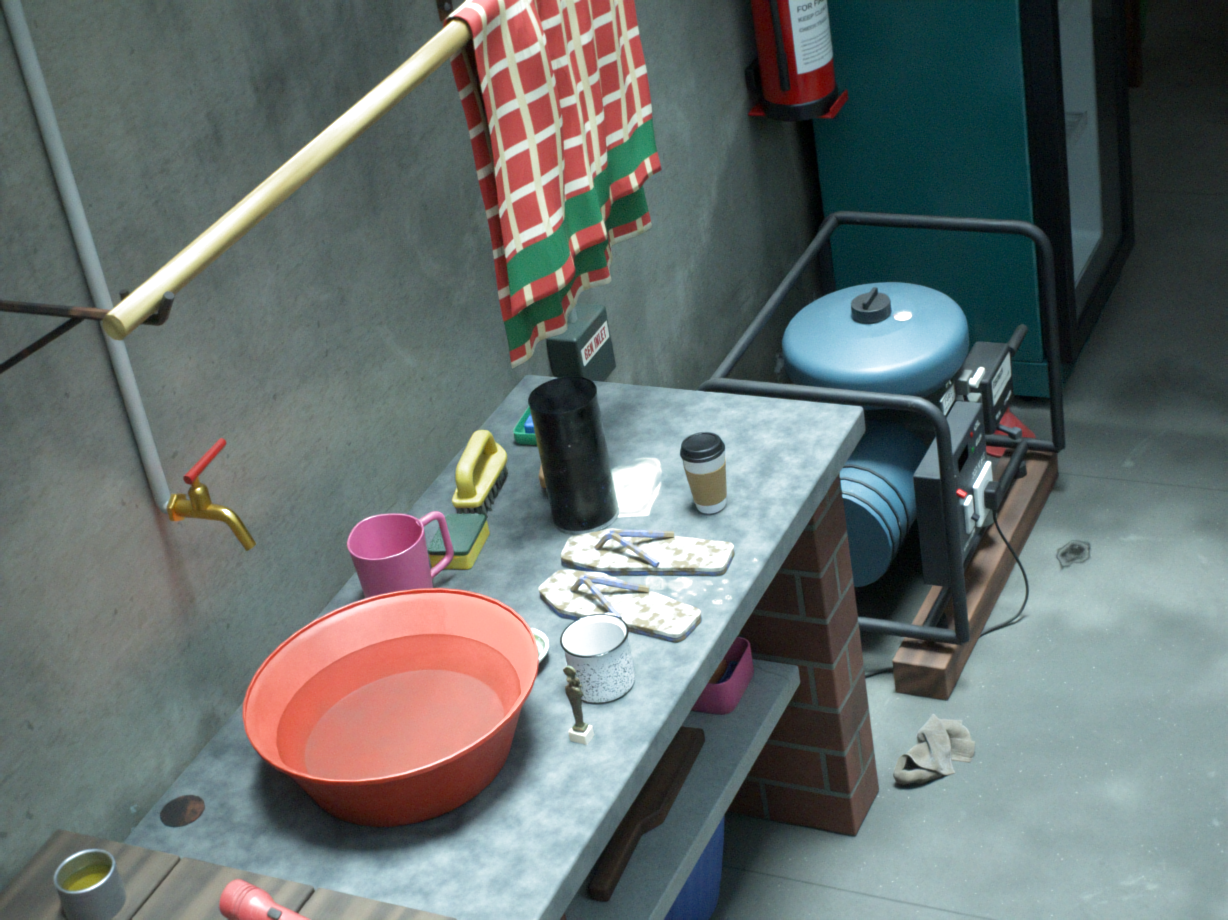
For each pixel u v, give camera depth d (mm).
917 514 3847
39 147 2587
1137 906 3459
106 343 2717
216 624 2985
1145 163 5558
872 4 4372
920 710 3942
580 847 2686
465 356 3507
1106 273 4789
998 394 4131
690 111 4163
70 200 2615
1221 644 3951
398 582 3099
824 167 4614
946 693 3944
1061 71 4320
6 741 2634
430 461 3442
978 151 4438
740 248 4433
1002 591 4191
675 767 3351
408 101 3288
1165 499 4348
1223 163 5486
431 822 2771
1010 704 3914
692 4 4127
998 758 3801
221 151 2897
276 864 2755
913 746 3865
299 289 3084
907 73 4417
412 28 3278
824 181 4631
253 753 2951
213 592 2972
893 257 4654
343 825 2796
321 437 3167
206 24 2843
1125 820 3622
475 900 2639
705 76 4208
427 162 3351
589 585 3069
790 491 3254
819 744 3623
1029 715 3880
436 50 2756
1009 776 3758
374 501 3309
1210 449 4464
